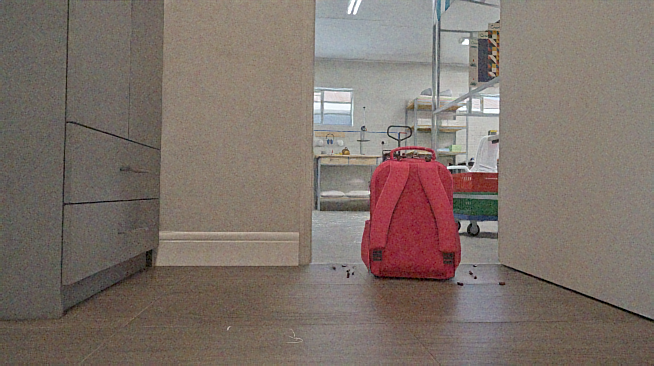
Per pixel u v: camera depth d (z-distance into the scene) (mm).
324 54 7161
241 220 1827
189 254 1790
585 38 1359
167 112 1807
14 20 1038
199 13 1826
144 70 1553
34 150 1037
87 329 963
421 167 1535
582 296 1350
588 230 1330
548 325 1045
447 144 7519
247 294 1309
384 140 7376
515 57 1809
